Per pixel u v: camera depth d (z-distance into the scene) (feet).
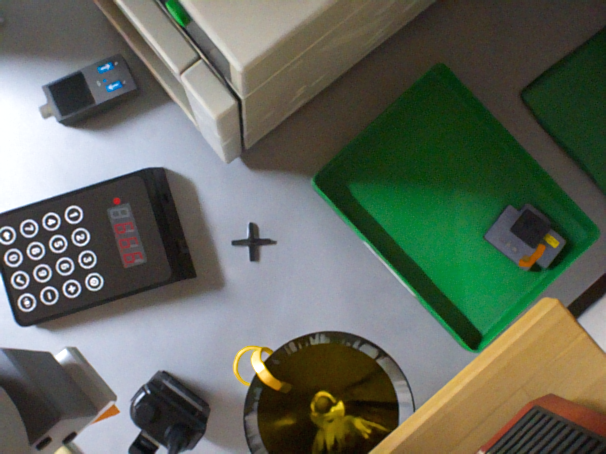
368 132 2.706
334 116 2.712
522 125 2.744
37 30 2.674
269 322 2.671
